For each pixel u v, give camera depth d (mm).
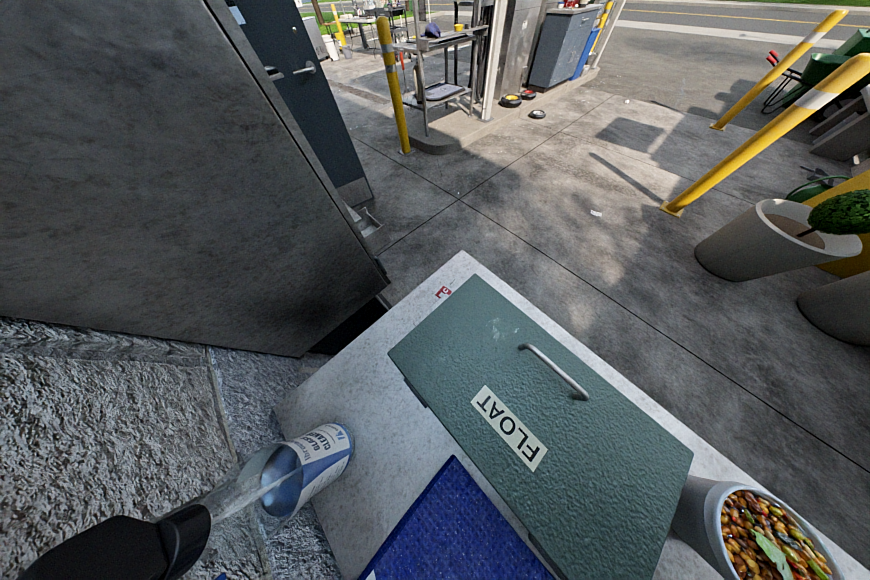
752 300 1207
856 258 1162
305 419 281
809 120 2451
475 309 294
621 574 157
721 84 3242
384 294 1382
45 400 135
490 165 2122
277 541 194
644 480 187
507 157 2193
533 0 2104
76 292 161
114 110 124
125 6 106
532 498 187
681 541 199
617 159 2100
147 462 159
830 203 879
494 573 194
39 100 105
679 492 180
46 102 107
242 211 214
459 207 1792
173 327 235
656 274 1346
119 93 122
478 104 2759
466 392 239
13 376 131
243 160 188
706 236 1497
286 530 206
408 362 261
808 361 1008
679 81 3368
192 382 241
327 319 457
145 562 85
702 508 176
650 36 5508
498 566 197
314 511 244
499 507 224
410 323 350
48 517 109
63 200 131
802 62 3834
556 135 2423
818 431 856
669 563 192
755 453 836
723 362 1037
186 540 97
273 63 945
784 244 975
